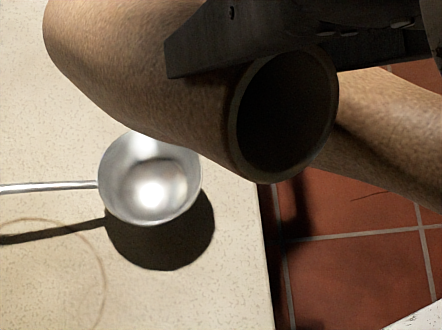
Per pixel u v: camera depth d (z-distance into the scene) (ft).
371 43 1.008
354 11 0.659
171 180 2.615
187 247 2.568
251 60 0.977
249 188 2.642
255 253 2.569
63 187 2.469
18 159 2.643
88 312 2.488
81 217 2.587
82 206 2.599
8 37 2.789
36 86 2.731
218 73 0.994
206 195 2.626
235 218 2.605
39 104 2.710
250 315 2.506
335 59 1.063
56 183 2.470
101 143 2.672
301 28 0.731
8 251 2.541
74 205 2.599
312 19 0.713
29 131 2.677
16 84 2.731
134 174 2.620
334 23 0.686
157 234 2.578
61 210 2.592
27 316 2.476
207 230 2.588
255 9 0.799
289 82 1.114
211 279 2.537
